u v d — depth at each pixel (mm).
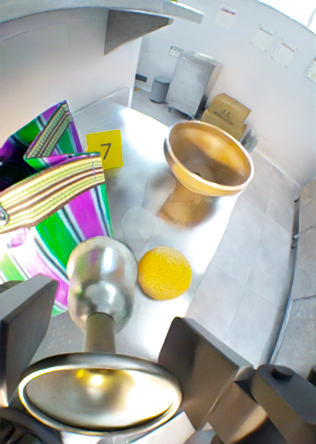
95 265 91
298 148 1927
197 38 1531
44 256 151
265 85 1602
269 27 987
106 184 507
